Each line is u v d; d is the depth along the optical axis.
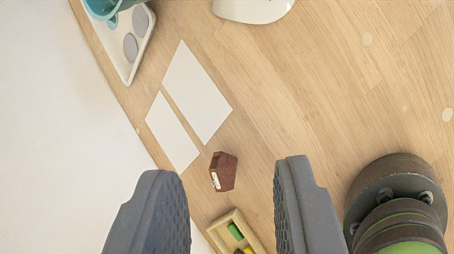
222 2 0.282
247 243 0.487
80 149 0.459
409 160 0.238
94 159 0.475
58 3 0.553
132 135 0.572
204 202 0.523
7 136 0.338
